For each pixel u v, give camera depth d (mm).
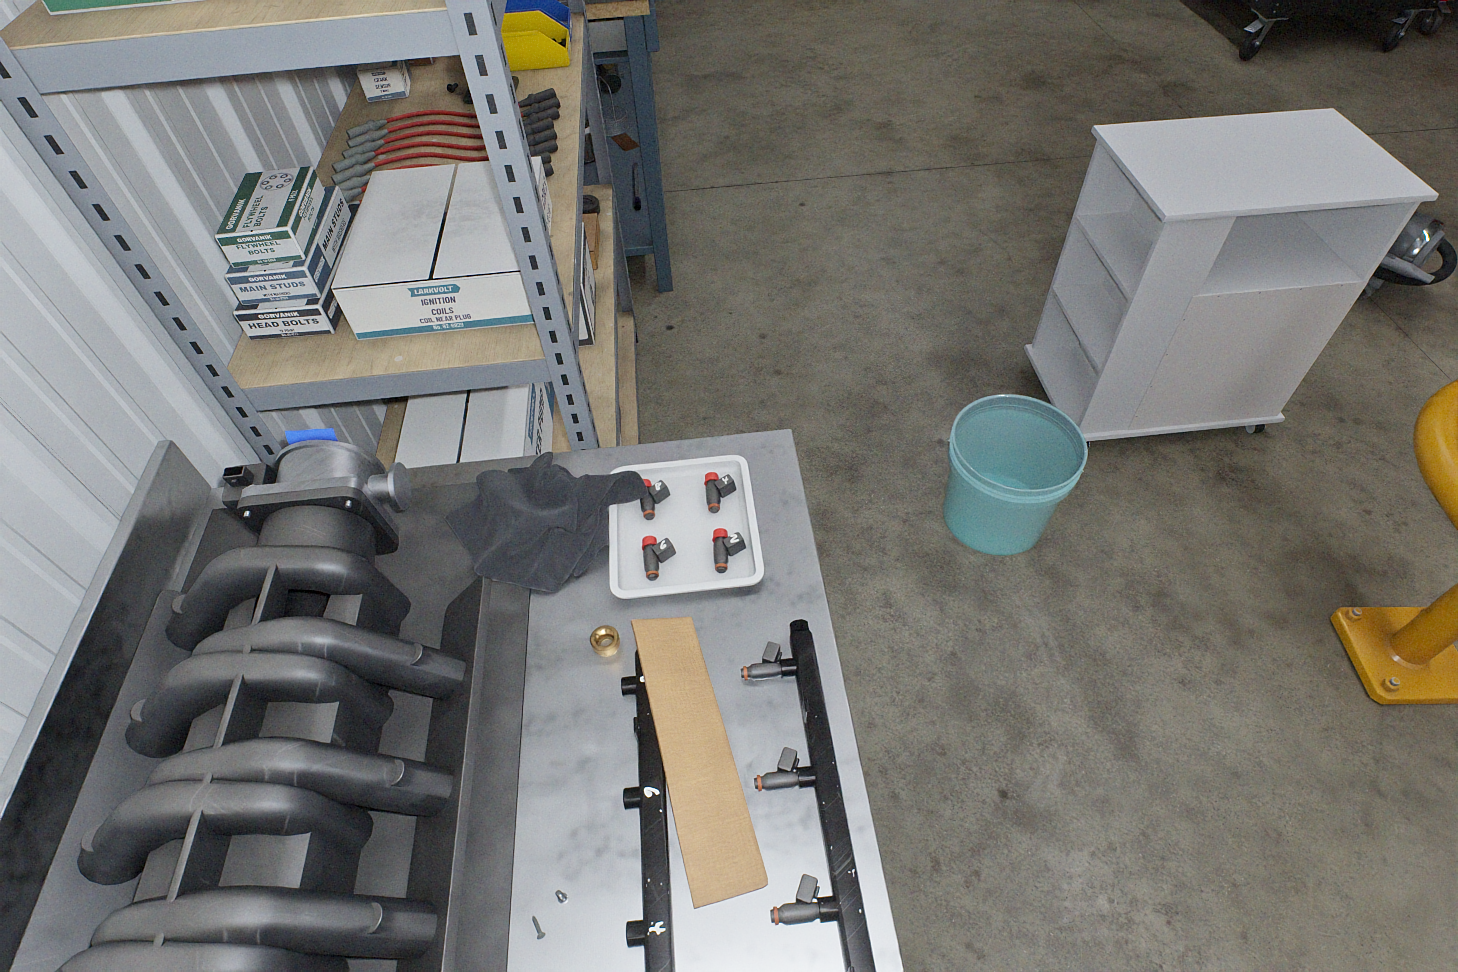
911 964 1447
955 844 1576
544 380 1107
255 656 676
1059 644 1845
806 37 4035
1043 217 2948
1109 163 1935
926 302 2653
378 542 871
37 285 807
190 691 666
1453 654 1759
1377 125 3313
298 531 776
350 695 710
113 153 942
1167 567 1967
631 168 2914
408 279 1053
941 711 1752
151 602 874
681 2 4387
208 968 533
